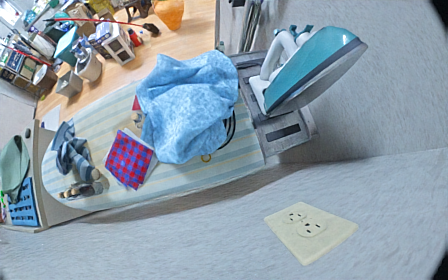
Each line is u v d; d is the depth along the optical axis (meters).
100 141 0.356
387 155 0.161
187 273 0.111
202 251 0.151
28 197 0.290
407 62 0.081
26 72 0.939
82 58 1.189
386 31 0.093
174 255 0.151
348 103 0.239
